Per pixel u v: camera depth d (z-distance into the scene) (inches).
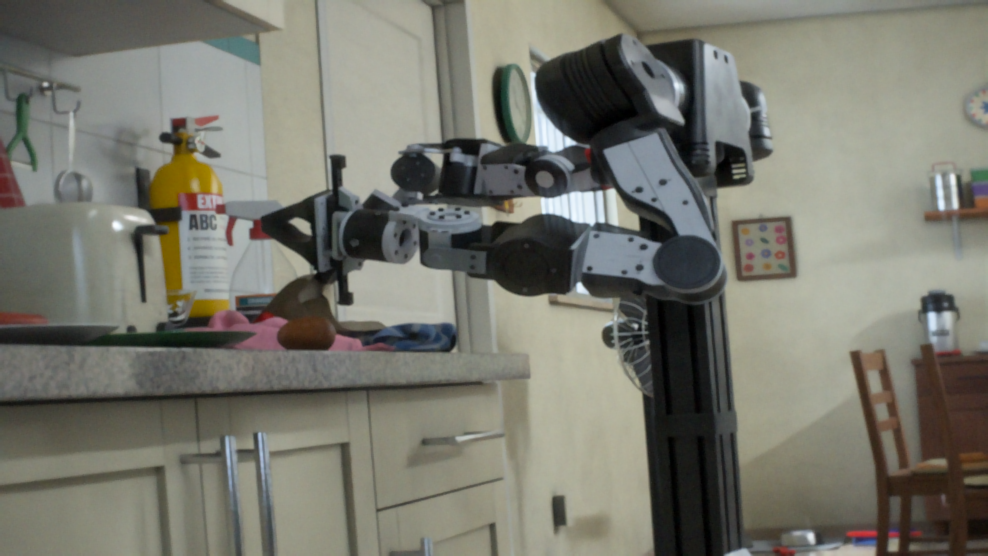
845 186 270.46
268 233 63.46
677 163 58.09
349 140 147.93
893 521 265.06
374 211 61.33
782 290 272.22
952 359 247.11
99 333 45.05
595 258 57.54
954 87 266.56
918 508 264.12
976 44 265.94
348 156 147.29
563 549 195.05
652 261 57.10
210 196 98.54
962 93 266.16
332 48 145.86
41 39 88.40
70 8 81.78
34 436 42.14
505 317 179.79
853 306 268.99
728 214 275.33
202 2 82.51
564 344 205.47
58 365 40.58
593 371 220.23
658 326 64.59
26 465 41.60
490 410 83.70
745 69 275.95
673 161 58.13
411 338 80.93
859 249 269.27
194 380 47.94
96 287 63.13
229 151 113.91
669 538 63.98
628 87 58.47
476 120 175.40
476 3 181.11
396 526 68.36
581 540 204.44
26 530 41.78
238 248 113.89
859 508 266.66
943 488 189.19
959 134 265.95
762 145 69.71
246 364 51.61
